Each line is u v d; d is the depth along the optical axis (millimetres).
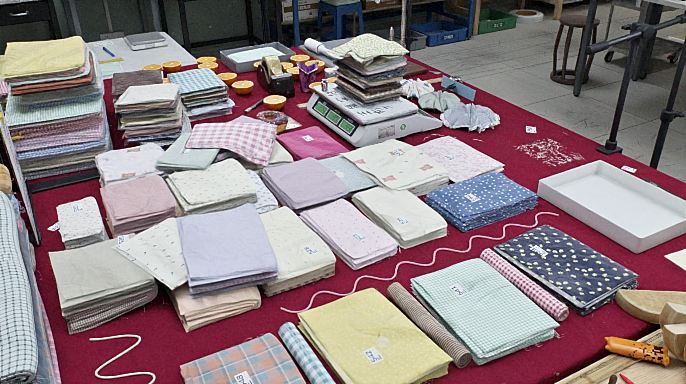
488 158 1754
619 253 1365
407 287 1272
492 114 1991
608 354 1135
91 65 1774
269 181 1621
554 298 1186
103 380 1062
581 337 1137
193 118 2058
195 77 2138
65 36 4486
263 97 2231
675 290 1251
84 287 1175
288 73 2210
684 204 1474
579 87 4235
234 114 2095
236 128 1720
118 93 1943
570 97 4260
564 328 1159
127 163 1596
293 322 1184
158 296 1257
